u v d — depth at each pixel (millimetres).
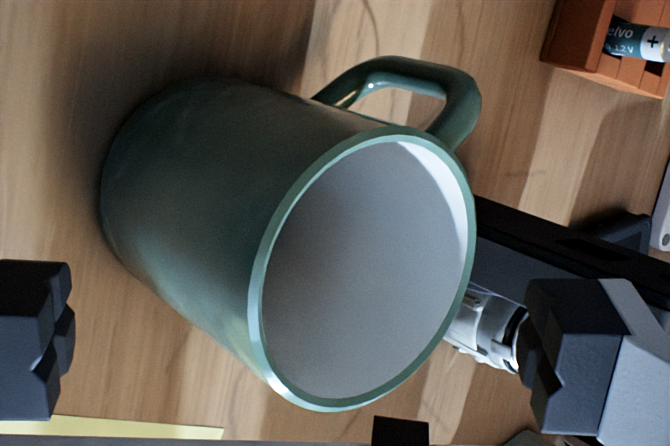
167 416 315
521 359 131
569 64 377
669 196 483
